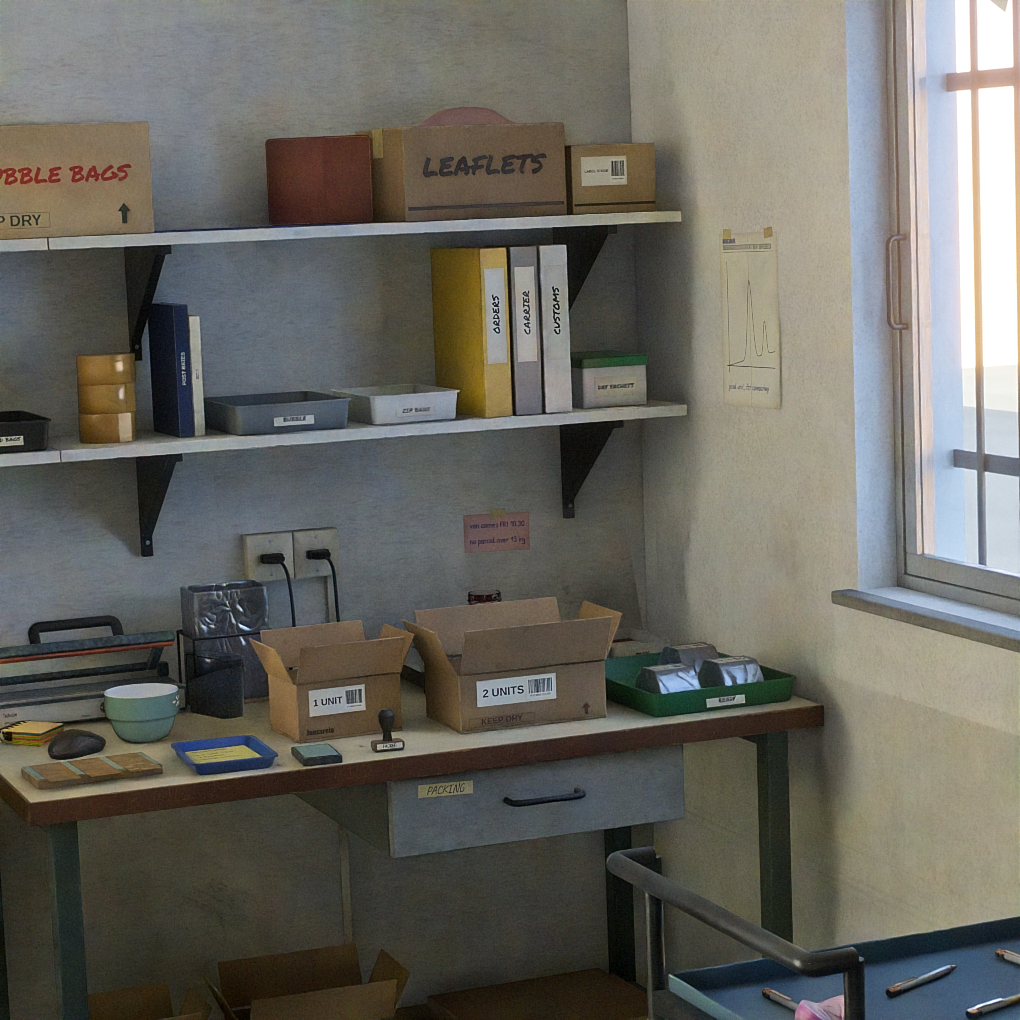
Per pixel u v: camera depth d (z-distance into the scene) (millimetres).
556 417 4533
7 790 3909
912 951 3192
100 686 4401
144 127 4219
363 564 4723
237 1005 4490
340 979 4559
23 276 4437
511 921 4907
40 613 4507
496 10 4713
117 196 4215
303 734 4106
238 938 4704
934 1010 2978
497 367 4503
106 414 4297
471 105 4713
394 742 4023
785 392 4370
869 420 4172
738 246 4480
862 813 4245
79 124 4181
